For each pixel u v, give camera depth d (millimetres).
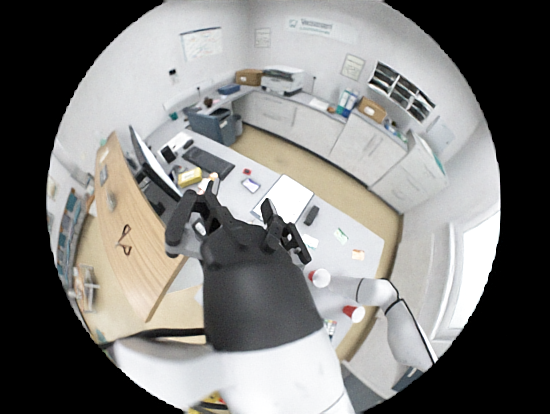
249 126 2112
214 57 942
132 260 214
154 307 181
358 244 640
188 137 914
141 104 665
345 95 1007
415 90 479
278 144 1942
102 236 210
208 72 1069
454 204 531
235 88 1289
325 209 717
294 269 72
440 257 540
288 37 829
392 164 1154
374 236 663
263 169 802
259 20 641
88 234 883
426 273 596
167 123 1033
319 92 1380
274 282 58
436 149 783
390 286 263
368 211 1565
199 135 925
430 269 587
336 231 666
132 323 589
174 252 72
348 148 1417
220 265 75
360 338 832
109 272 811
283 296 53
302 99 1320
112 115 424
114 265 187
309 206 718
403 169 1088
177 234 70
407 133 985
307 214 698
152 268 220
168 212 641
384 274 1200
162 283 210
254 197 719
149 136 947
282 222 157
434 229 775
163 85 739
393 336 114
